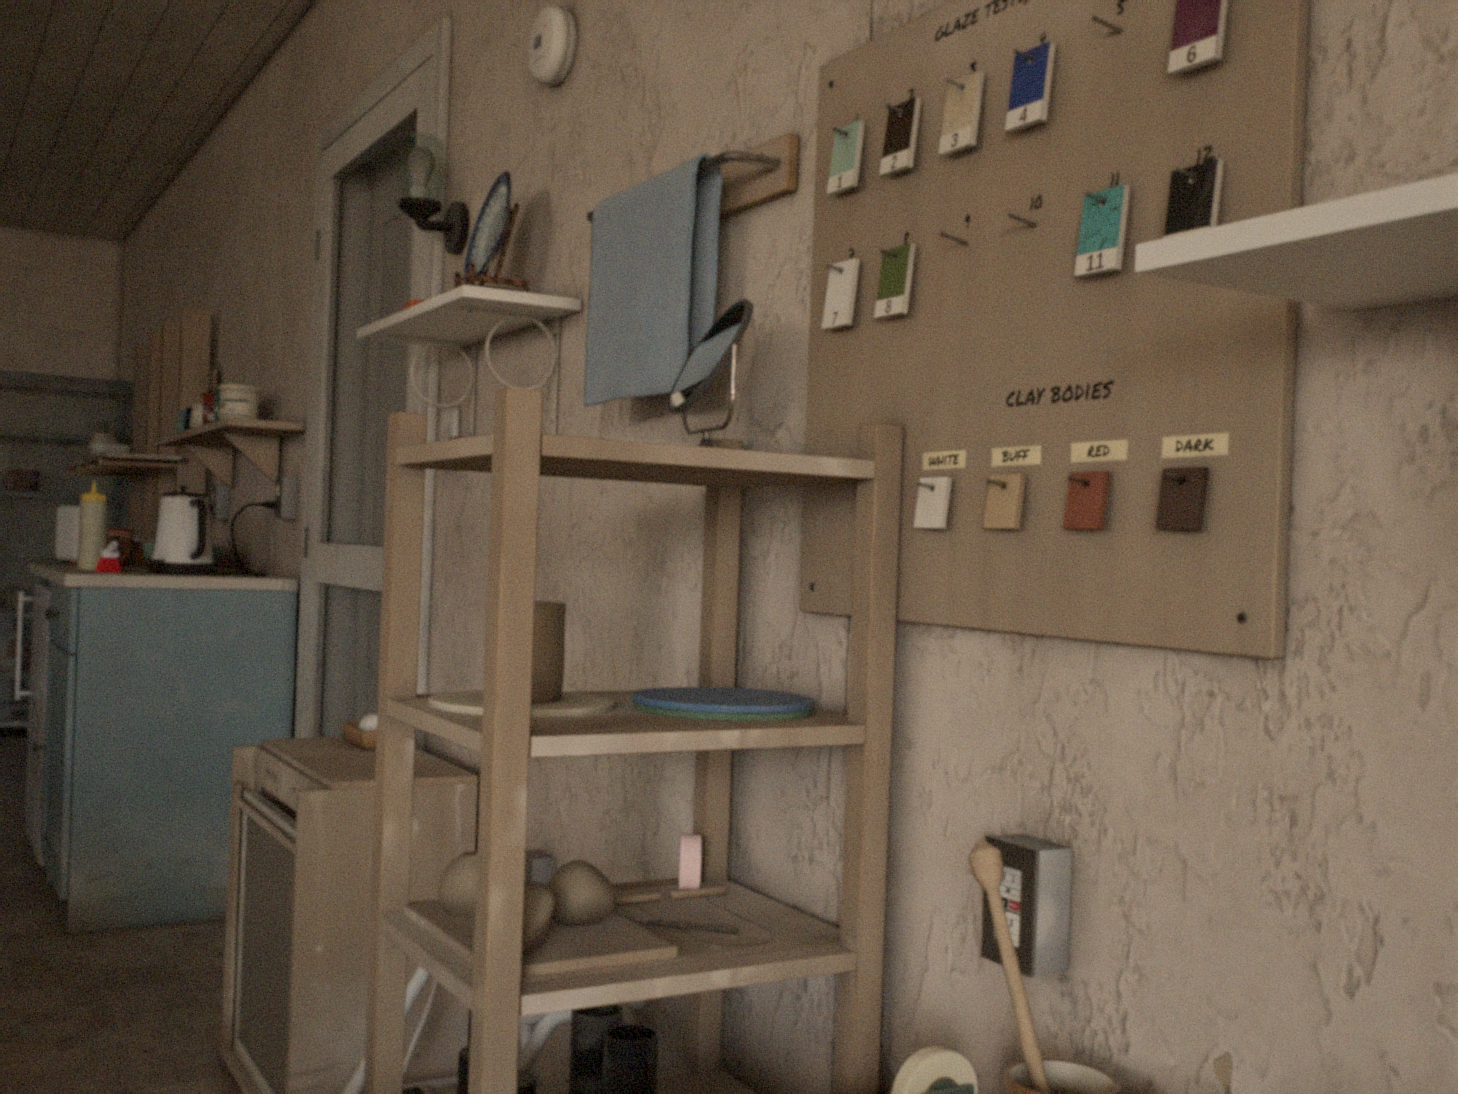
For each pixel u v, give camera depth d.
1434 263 0.903
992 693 1.427
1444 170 1.022
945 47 1.495
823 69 1.695
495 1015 1.311
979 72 1.426
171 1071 2.693
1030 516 1.359
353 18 3.609
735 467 1.427
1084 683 1.315
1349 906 1.070
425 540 2.928
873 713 1.517
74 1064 2.710
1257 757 1.147
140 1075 2.668
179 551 3.832
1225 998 1.168
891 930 1.558
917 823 1.525
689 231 1.791
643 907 1.664
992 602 1.403
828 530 1.655
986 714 1.434
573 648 2.310
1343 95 1.099
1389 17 1.064
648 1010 2.043
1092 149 1.304
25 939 3.515
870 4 1.645
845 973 1.530
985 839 1.356
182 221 5.800
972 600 1.429
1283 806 1.124
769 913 1.658
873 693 1.516
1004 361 1.399
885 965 1.566
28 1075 2.647
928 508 1.468
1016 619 1.372
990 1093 1.407
